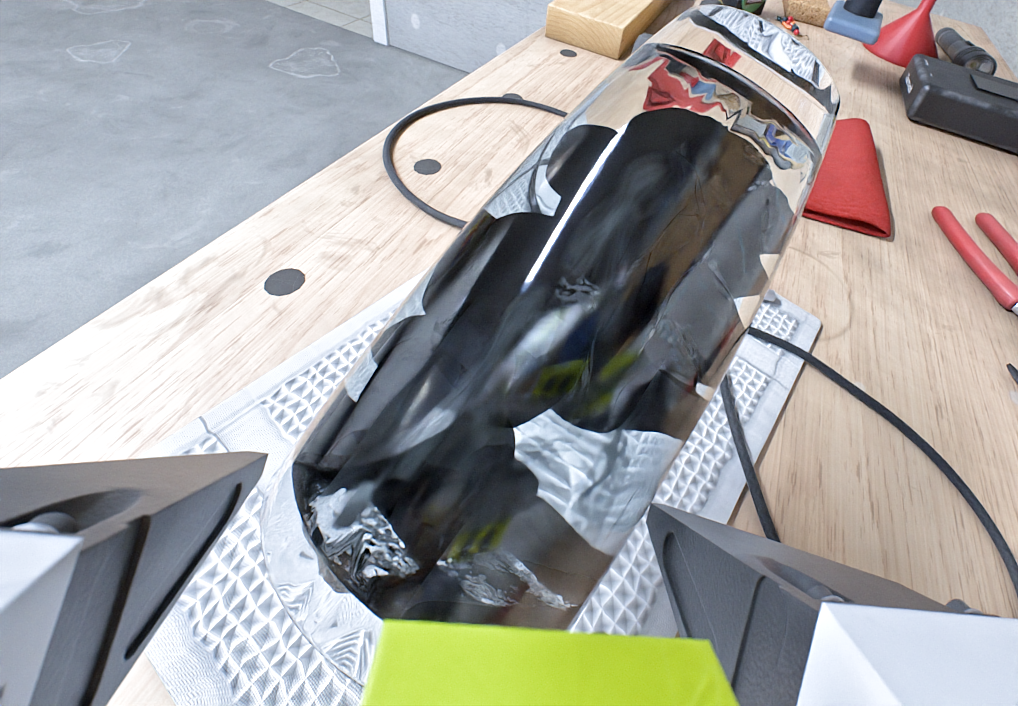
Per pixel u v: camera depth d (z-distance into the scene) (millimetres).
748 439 249
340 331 254
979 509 242
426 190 348
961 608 87
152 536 67
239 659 162
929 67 593
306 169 1575
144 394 218
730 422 250
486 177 370
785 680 75
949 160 524
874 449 261
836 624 69
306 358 240
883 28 747
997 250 417
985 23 1050
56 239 1233
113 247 1244
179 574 82
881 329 326
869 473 251
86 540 55
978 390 303
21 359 1014
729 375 275
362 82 2006
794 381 284
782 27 755
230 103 1754
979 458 268
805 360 290
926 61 607
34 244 1212
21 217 1261
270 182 1505
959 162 525
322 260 288
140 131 1569
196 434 208
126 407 213
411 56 2236
